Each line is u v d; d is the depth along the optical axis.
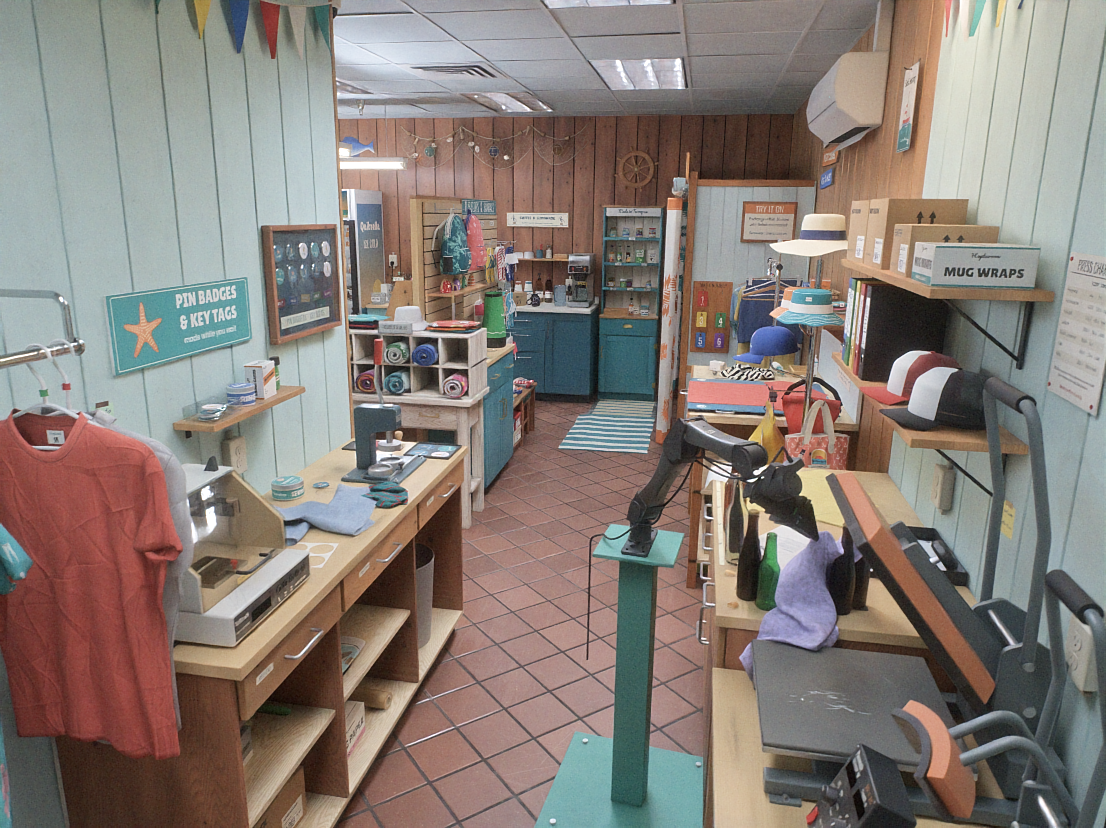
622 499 5.093
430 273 4.829
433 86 5.862
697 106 6.775
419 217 4.644
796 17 3.683
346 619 2.759
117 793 1.827
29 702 1.613
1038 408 1.713
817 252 2.955
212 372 2.368
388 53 4.640
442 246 4.771
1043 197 1.750
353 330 4.493
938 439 1.776
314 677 2.247
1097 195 1.510
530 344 7.550
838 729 1.519
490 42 4.300
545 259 7.741
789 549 2.282
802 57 4.613
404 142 7.865
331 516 2.480
